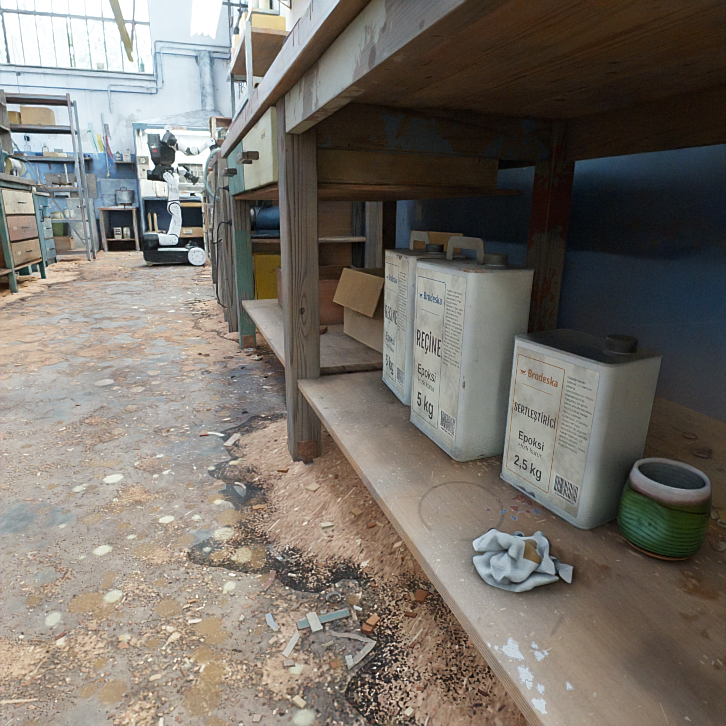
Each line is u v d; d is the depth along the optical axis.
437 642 0.689
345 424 0.884
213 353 2.121
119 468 1.161
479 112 1.095
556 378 0.593
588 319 1.304
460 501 0.649
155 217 7.775
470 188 1.210
